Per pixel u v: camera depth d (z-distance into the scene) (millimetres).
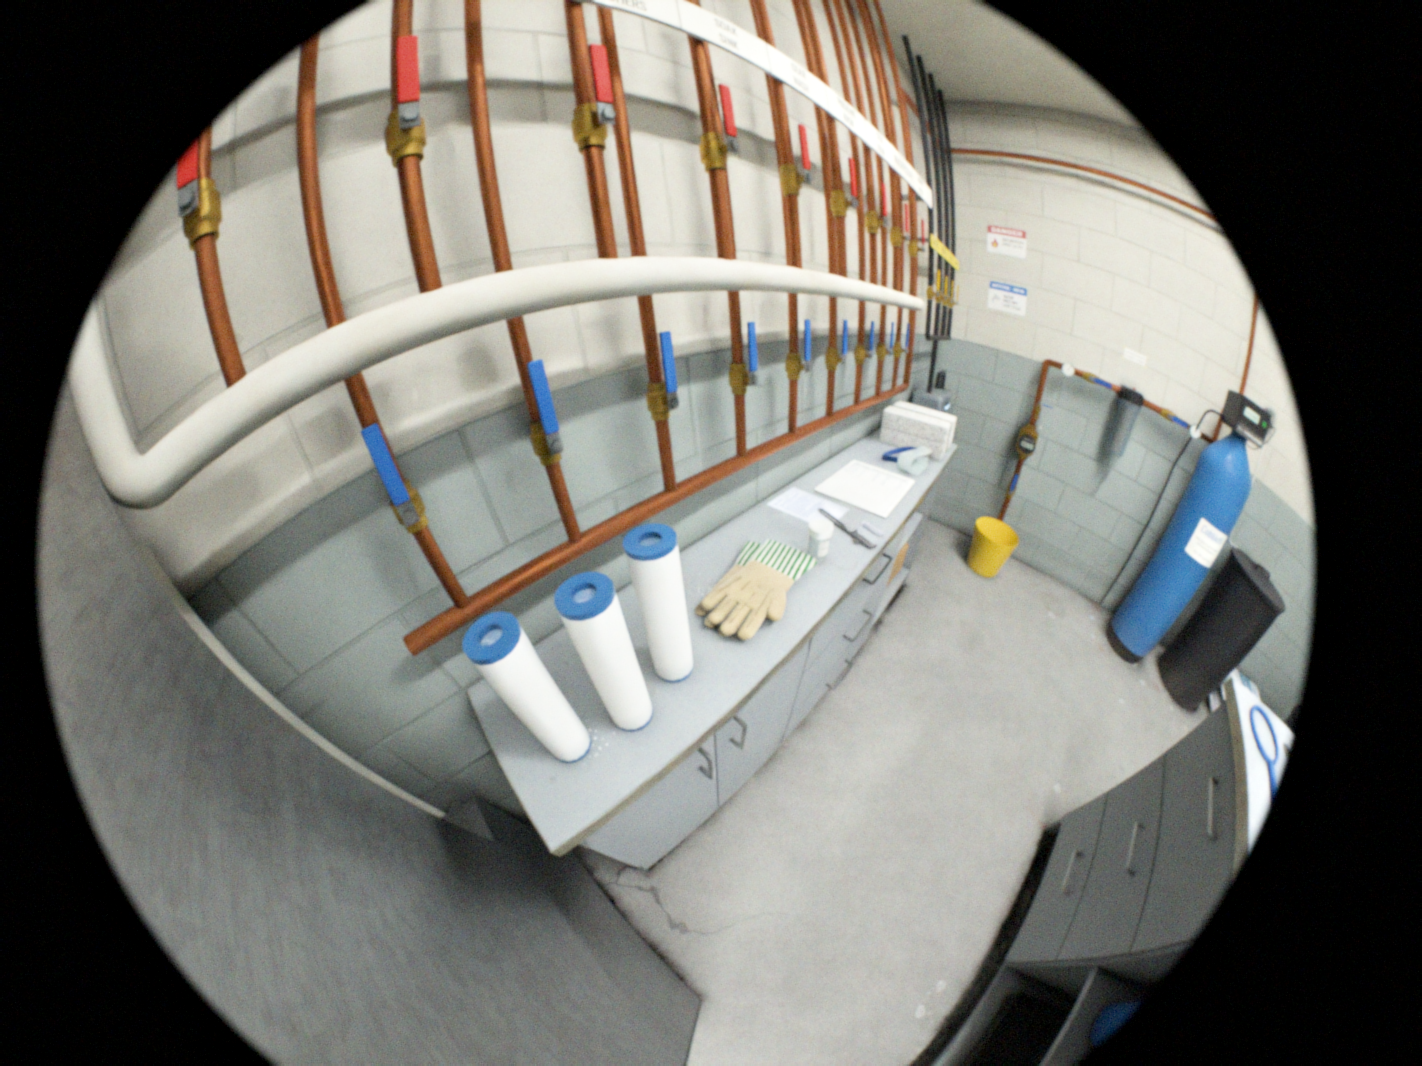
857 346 847
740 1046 408
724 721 504
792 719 993
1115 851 272
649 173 355
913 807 893
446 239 264
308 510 295
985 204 813
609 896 820
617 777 431
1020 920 449
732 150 266
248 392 131
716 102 269
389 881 177
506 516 498
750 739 764
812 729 1203
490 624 327
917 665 1321
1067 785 714
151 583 73
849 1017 419
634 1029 228
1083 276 652
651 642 491
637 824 562
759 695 646
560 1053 124
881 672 1333
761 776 1097
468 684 563
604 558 663
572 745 427
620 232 392
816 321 768
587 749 459
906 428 1086
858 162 493
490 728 497
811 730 1200
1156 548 856
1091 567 1268
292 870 95
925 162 625
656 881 855
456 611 432
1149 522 853
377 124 114
